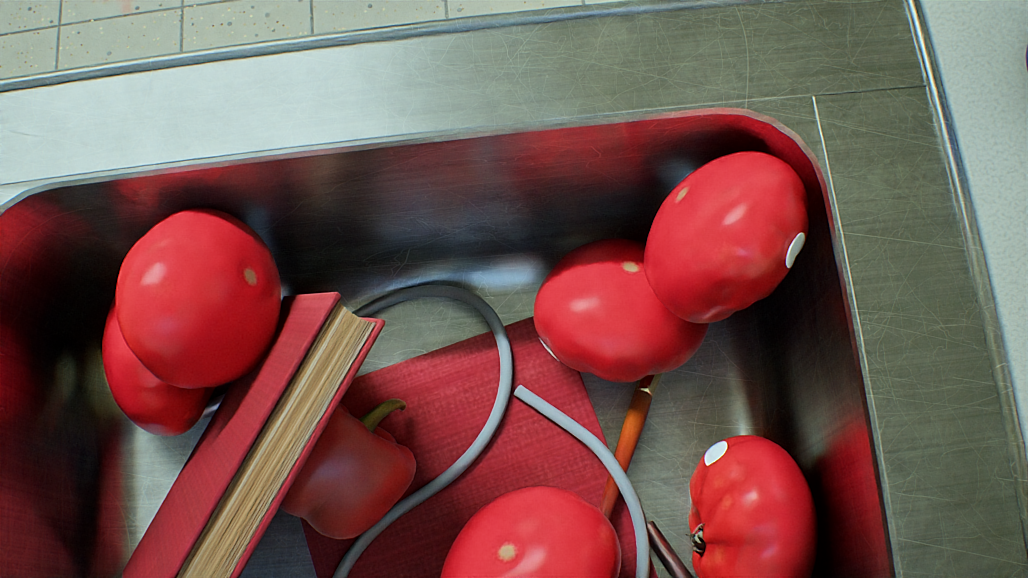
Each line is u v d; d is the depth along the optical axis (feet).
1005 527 1.729
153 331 1.933
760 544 1.973
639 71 1.993
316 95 2.009
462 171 2.098
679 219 1.965
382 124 1.986
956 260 1.864
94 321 2.397
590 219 2.346
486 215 2.284
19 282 2.114
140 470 2.384
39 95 2.042
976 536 1.727
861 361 1.823
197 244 1.989
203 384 2.031
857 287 1.858
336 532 2.059
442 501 2.228
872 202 1.901
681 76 1.987
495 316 2.338
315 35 2.031
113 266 2.323
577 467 2.228
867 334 1.834
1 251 2.034
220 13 5.474
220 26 5.451
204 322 1.959
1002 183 1.901
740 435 2.139
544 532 1.956
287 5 5.466
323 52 2.035
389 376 2.332
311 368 1.807
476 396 2.300
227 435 1.998
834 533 1.995
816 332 2.022
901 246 1.875
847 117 1.950
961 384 1.801
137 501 2.362
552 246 2.426
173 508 2.108
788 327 2.193
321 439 2.017
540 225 2.352
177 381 2.005
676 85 1.982
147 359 1.965
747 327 2.394
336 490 2.023
